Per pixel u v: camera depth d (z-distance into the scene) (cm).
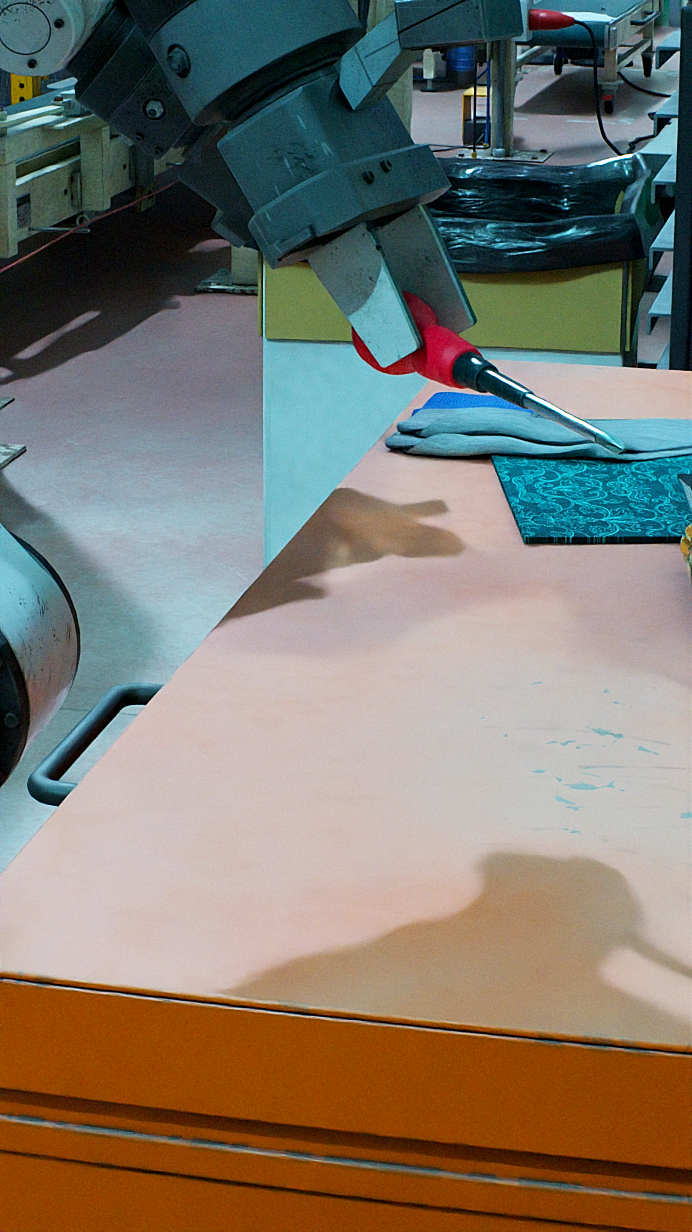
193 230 606.8
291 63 107.2
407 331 107.4
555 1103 89.3
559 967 93.4
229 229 159.9
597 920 97.3
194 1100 92.8
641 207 296.0
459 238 280.1
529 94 898.1
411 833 105.6
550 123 815.7
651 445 165.1
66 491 378.9
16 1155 96.5
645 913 97.9
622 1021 89.2
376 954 94.5
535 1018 89.5
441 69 981.1
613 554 144.3
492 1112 90.0
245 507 370.5
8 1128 95.8
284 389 290.5
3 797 263.5
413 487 158.0
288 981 92.3
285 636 130.1
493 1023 89.1
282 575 140.2
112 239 594.7
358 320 108.3
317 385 289.7
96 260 567.6
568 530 147.5
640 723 118.1
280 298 286.5
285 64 107.1
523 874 101.5
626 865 102.4
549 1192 91.2
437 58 1024.5
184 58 107.5
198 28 106.5
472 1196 92.0
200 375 454.3
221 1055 91.9
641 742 115.7
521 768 112.6
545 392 183.3
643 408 178.7
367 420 290.1
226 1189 94.7
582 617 133.3
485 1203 91.9
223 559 345.5
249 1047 91.5
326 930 96.5
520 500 153.7
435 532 148.4
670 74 975.1
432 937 95.9
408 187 109.2
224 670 125.1
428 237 112.1
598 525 148.5
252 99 108.1
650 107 864.7
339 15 107.5
